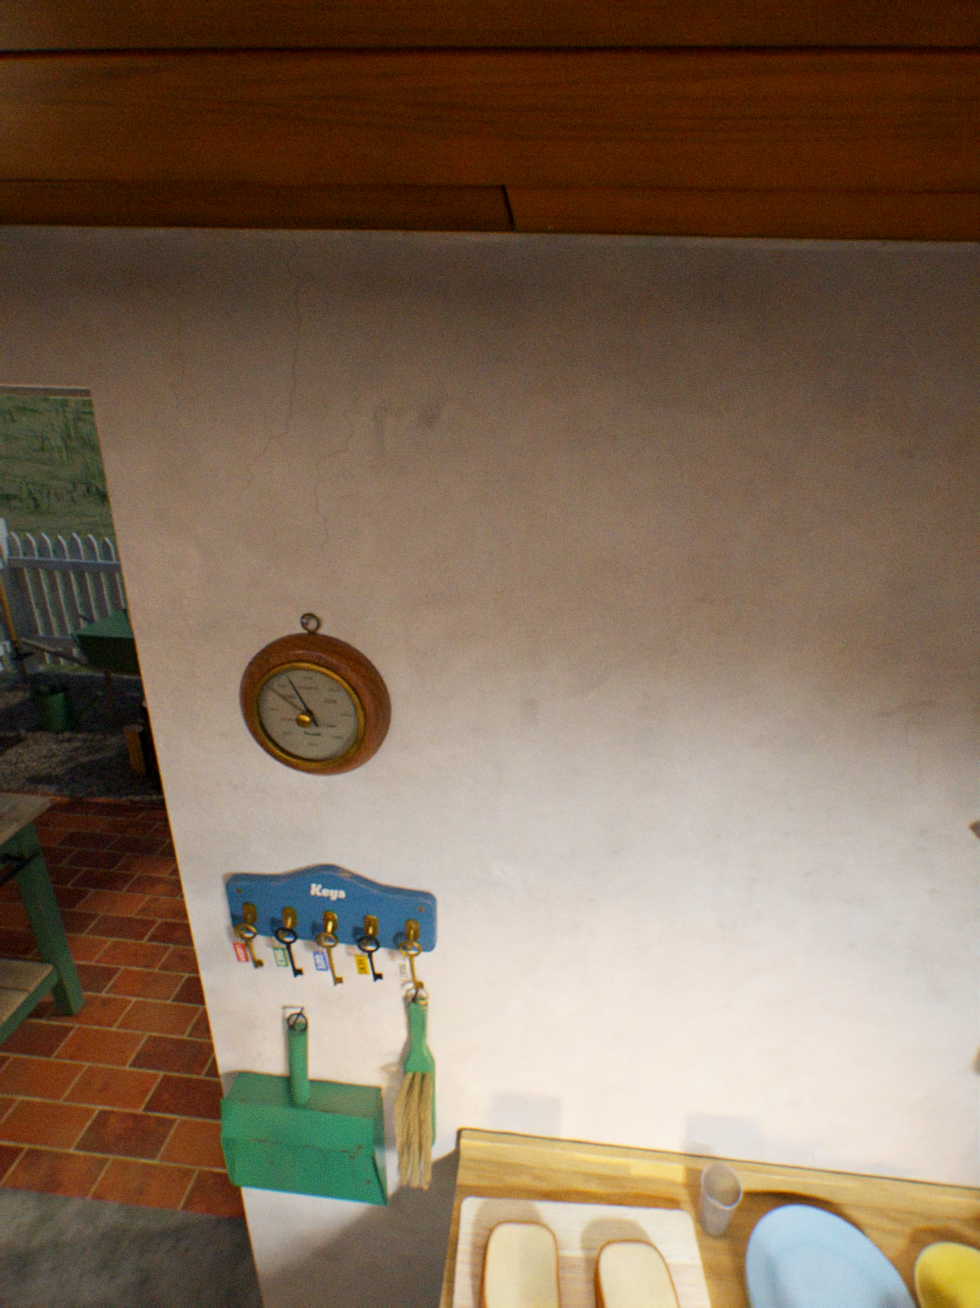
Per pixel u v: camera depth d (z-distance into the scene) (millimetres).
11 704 4088
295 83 272
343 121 307
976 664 589
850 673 602
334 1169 909
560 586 598
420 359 536
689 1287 758
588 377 530
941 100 266
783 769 646
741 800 663
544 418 545
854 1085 802
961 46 229
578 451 552
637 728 644
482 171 366
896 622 581
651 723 640
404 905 735
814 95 266
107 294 540
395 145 334
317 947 796
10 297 547
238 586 626
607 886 719
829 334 502
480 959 777
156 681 675
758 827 674
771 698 619
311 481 582
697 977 758
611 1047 814
